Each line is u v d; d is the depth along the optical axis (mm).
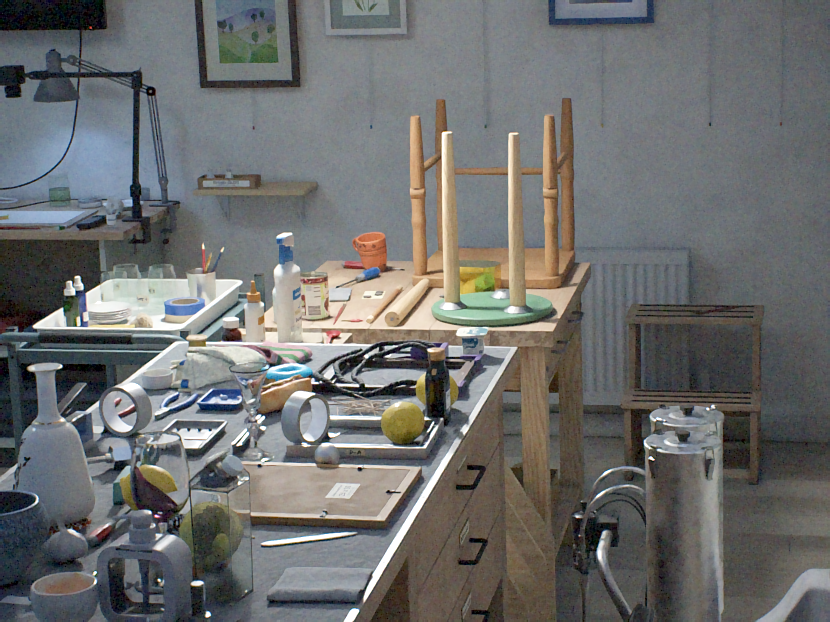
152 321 4844
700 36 6276
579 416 5501
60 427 3099
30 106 6758
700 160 6364
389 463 3401
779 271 6396
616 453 6435
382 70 6496
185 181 6713
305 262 6696
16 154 6807
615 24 6319
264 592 2827
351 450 3434
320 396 3523
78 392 3491
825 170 6296
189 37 6597
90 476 3140
